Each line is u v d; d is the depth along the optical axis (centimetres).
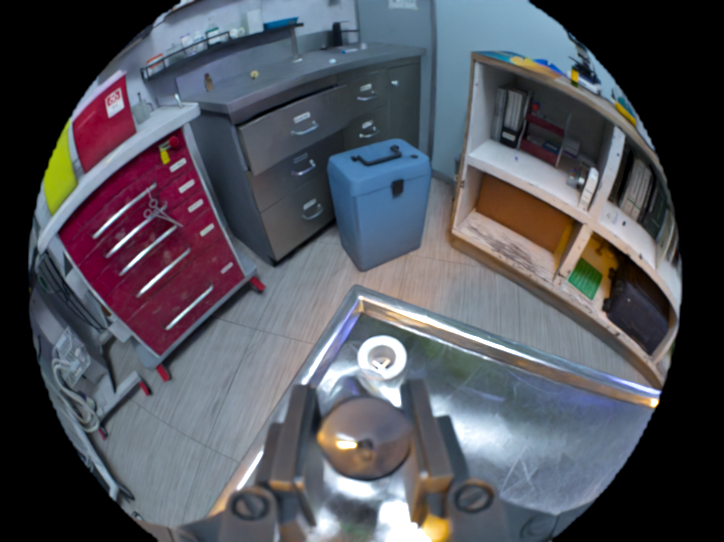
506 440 25.3
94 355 104.8
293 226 147.2
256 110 97.8
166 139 76.6
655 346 81.7
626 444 19.2
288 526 5.0
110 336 126.7
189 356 130.6
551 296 130.2
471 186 137.0
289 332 136.9
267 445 7.4
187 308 112.6
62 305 100.2
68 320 95.9
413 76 150.7
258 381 122.3
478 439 25.9
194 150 133.5
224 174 128.6
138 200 78.7
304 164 131.3
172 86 102.3
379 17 140.5
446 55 136.6
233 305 148.3
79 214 60.5
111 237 75.2
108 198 68.5
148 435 103.6
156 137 71.6
